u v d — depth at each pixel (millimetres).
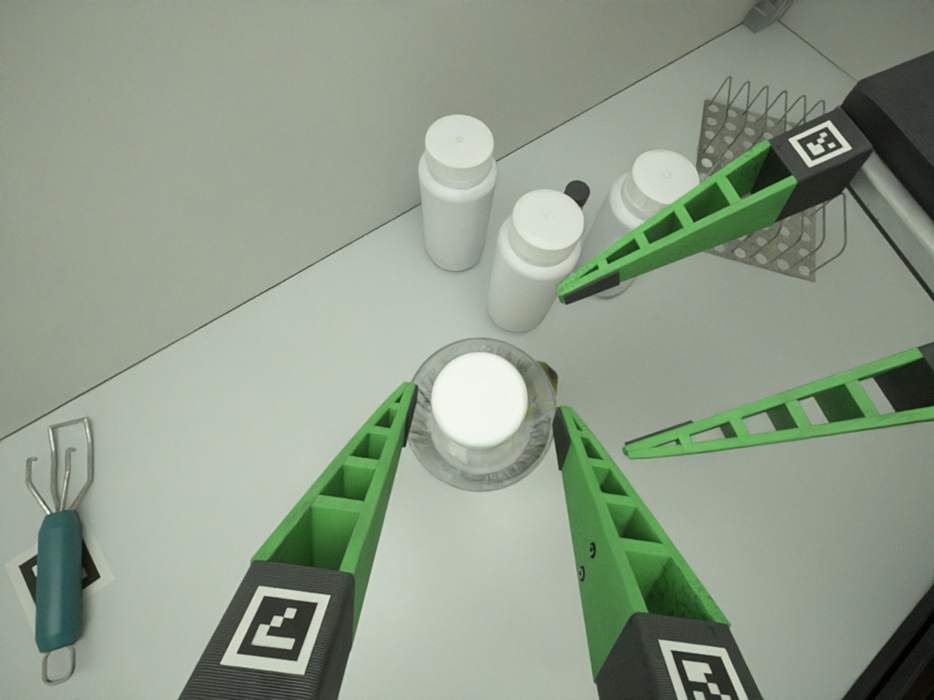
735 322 514
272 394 452
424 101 414
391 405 137
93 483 414
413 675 379
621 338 498
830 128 137
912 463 470
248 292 475
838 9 637
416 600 398
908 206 132
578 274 161
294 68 314
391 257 514
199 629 381
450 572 407
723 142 605
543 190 350
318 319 483
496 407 129
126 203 316
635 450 141
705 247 161
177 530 405
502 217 543
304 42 304
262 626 69
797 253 550
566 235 336
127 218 325
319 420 446
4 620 374
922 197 130
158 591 388
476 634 392
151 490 415
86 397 440
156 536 402
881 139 136
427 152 363
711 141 578
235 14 266
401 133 428
